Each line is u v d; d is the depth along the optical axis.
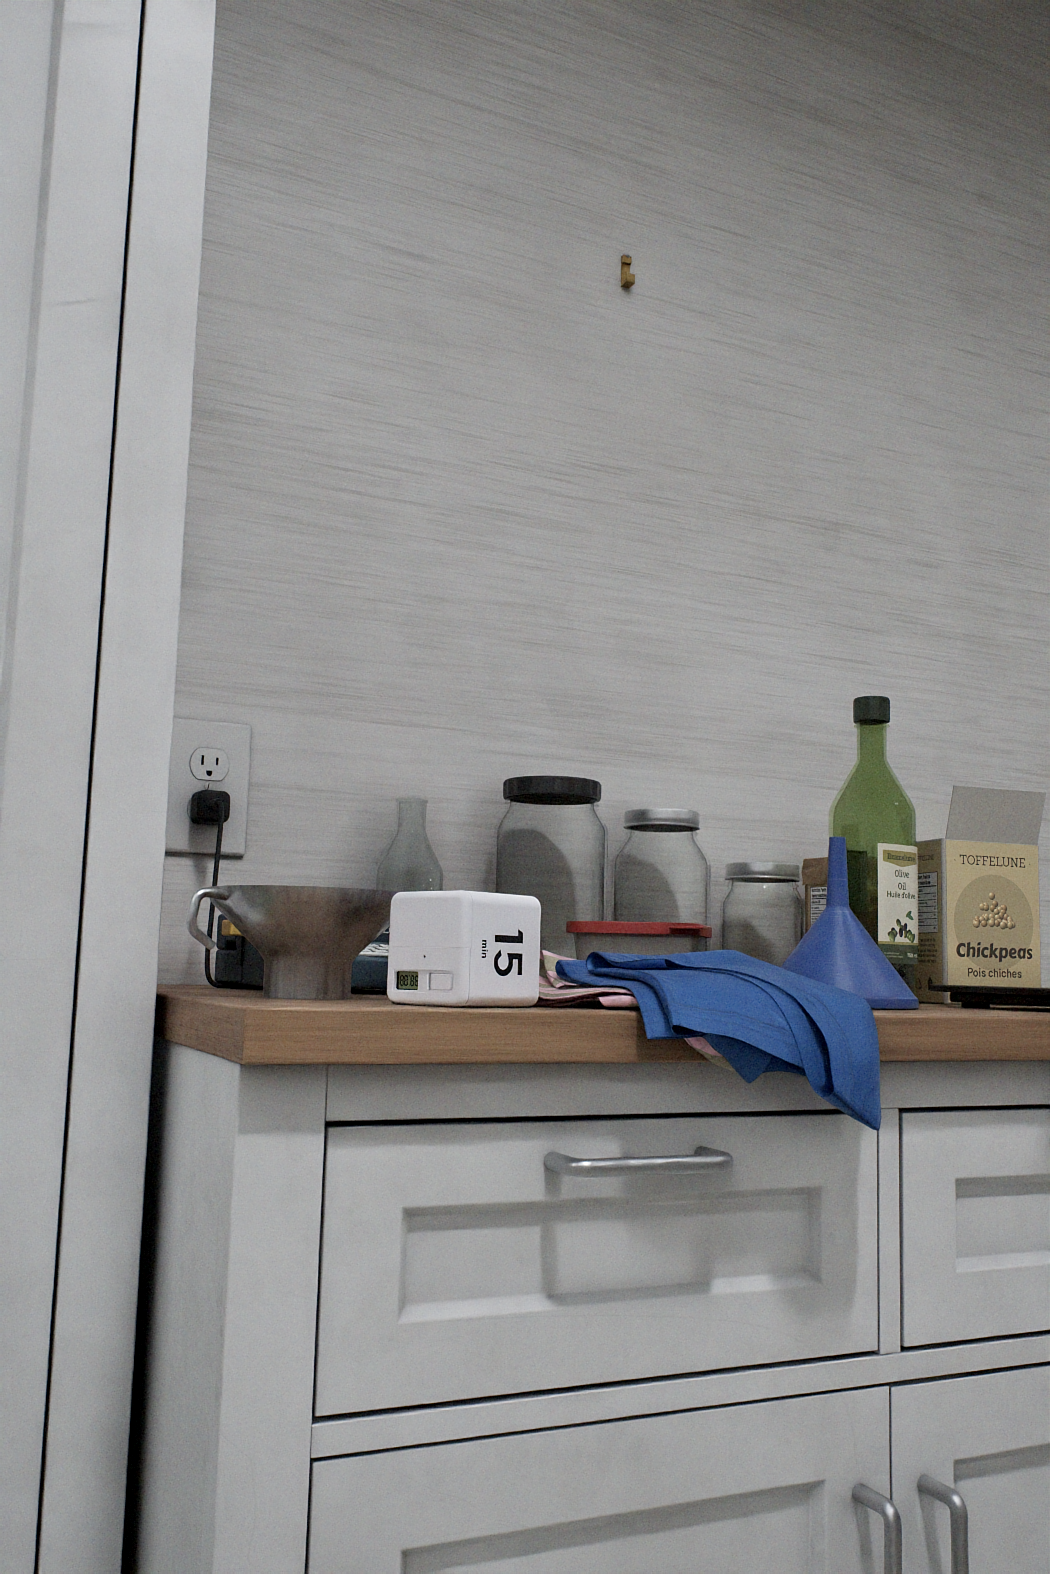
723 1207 0.791
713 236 1.471
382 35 1.322
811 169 1.540
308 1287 0.673
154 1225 0.833
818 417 1.507
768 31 1.534
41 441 0.835
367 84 1.310
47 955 0.806
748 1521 0.776
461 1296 0.717
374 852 1.232
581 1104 0.749
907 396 1.567
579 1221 0.750
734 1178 0.788
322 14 1.297
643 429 1.406
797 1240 0.810
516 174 1.371
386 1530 0.680
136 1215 0.810
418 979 0.746
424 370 1.304
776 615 1.454
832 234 1.544
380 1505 0.680
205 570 1.192
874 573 1.519
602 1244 0.755
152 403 0.865
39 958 0.804
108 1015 0.815
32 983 0.801
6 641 0.820
